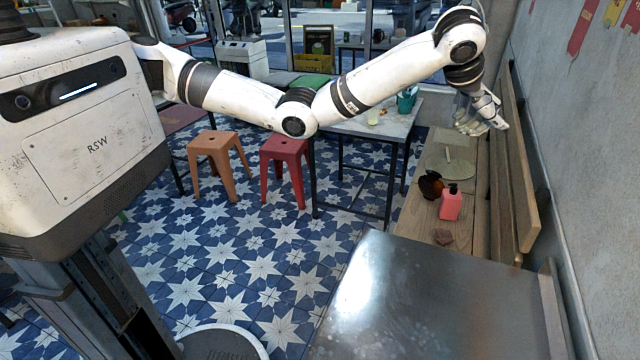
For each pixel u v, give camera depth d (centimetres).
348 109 54.7
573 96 78.2
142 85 53.4
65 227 41.9
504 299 64.4
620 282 44.4
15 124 35.0
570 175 69.5
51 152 38.9
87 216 44.9
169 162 62.6
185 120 363.1
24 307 164.0
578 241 59.2
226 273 178.0
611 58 62.3
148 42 58.8
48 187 39.0
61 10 403.6
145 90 54.2
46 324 155.5
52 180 39.4
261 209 224.6
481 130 59.7
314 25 433.3
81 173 43.0
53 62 38.4
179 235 205.0
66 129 40.5
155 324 90.6
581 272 55.6
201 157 290.3
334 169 265.5
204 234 205.0
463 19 42.4
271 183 251.3
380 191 237.5
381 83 50.2
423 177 152.8
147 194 244.4
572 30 90.4
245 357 113.9
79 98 42.0
